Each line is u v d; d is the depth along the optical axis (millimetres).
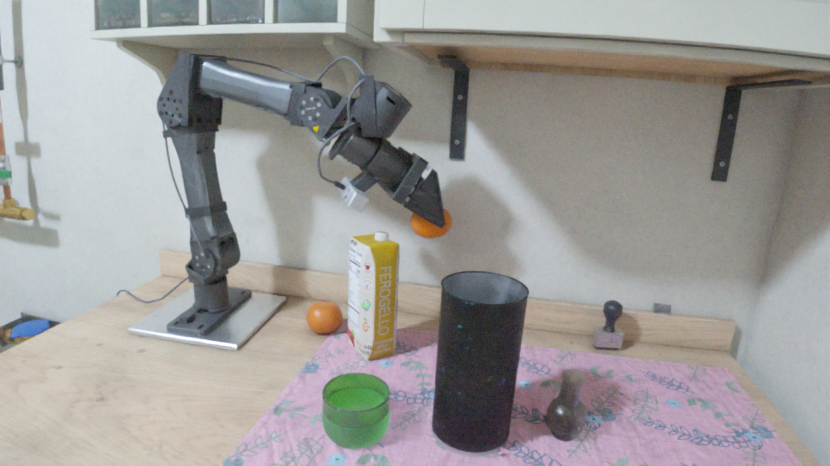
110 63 945
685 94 734
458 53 683
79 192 1042
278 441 533
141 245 1035
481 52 654
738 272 779
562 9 451
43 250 1112
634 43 461
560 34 465
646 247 804
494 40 490
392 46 551
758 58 438
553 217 826
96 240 1062
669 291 812
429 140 841
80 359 661
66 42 958
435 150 843
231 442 525
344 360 722
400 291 899
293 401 611
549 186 816
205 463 488
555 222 828
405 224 888
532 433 570
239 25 679
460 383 508
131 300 878
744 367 792
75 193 1045
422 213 726
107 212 1036
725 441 554
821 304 602
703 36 429
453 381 514
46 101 1005
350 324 742
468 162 836
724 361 760
